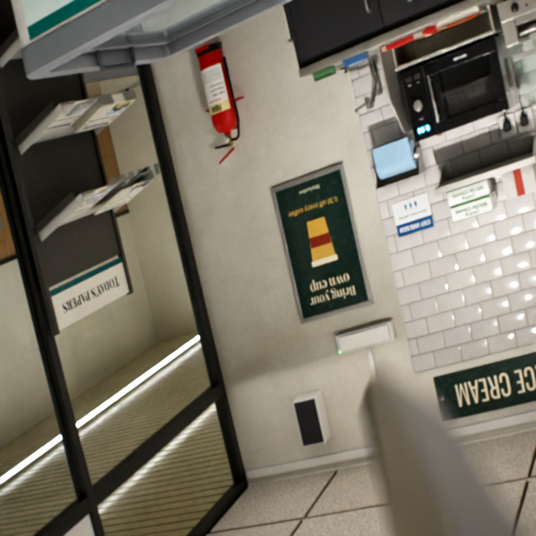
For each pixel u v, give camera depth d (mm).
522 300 4435
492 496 91
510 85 4042
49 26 2084
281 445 5196
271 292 5057
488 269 4486
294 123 4825
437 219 4560
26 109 4032
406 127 4092
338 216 4792
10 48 3841
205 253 5202
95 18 2021
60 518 3854
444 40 4319
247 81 4904
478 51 3910
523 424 4548
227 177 5057
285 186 4892
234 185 5046
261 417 5223
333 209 4797
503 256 4442
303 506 4713
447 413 4701
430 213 4566
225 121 4824
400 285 4705
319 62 3953
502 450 4420
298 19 3977
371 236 4742
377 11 3815
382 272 4749
